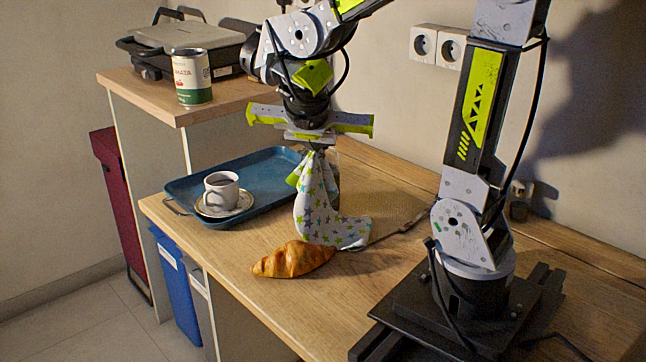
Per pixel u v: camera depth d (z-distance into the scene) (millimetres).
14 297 1801
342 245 855
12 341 1709
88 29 1665
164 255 1584
